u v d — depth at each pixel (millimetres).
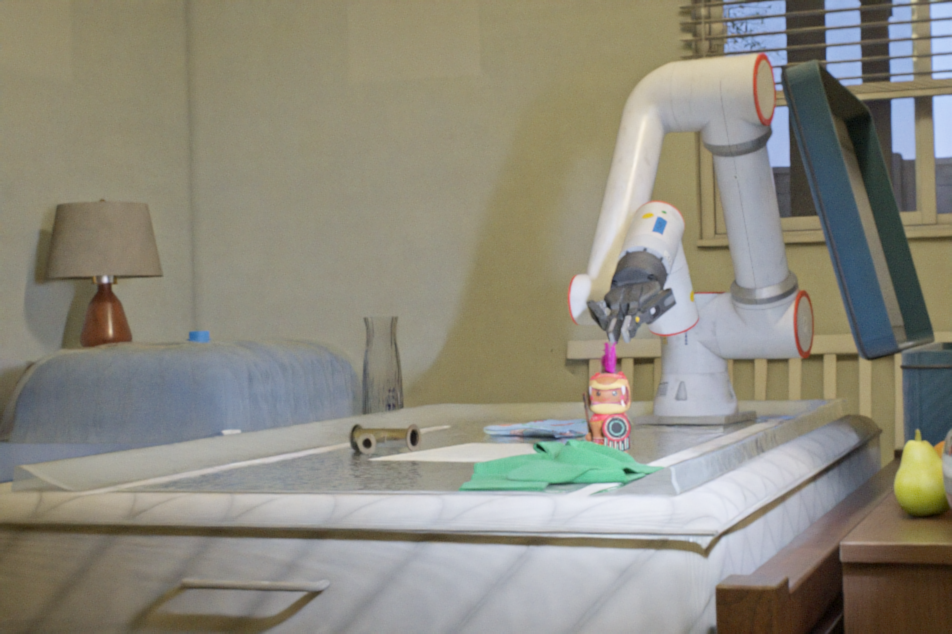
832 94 2651
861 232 2319
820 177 2337
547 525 1768
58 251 4111
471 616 1791
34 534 1970
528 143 4708
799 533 2200
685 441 2551
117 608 1929
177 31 5007
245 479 2111
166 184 4923
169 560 1908
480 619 1788
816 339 4420
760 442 2488
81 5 4526
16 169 4229
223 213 5027
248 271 5001
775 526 2050
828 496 2454
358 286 4883
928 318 2903
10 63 4217
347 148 4891
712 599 1721
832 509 2332
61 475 2247
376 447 2606
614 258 2618
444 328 4795
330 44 4907
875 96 4332
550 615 1764
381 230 4858
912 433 2302
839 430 2775
